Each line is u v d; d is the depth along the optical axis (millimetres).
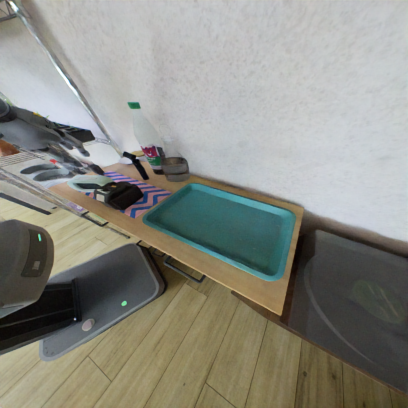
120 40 291
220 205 425
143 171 492
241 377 588
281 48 205
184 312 749
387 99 200
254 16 192
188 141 442
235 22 204
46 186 731
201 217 386
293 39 193
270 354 639
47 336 486
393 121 214
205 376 588
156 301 784
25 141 264
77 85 458
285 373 598
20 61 487
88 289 633
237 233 347
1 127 238
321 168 323
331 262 349
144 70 320
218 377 587
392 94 194
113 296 614
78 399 540
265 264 289
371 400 551
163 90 339
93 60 357
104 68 362
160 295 727
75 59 379
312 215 466
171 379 580
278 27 191
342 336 247
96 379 577
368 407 539
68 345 499
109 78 380
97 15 273
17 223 333
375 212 354
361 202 349
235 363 617
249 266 273
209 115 339
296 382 581
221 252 306
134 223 370
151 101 381
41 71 481
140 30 262
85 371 592
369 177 294
